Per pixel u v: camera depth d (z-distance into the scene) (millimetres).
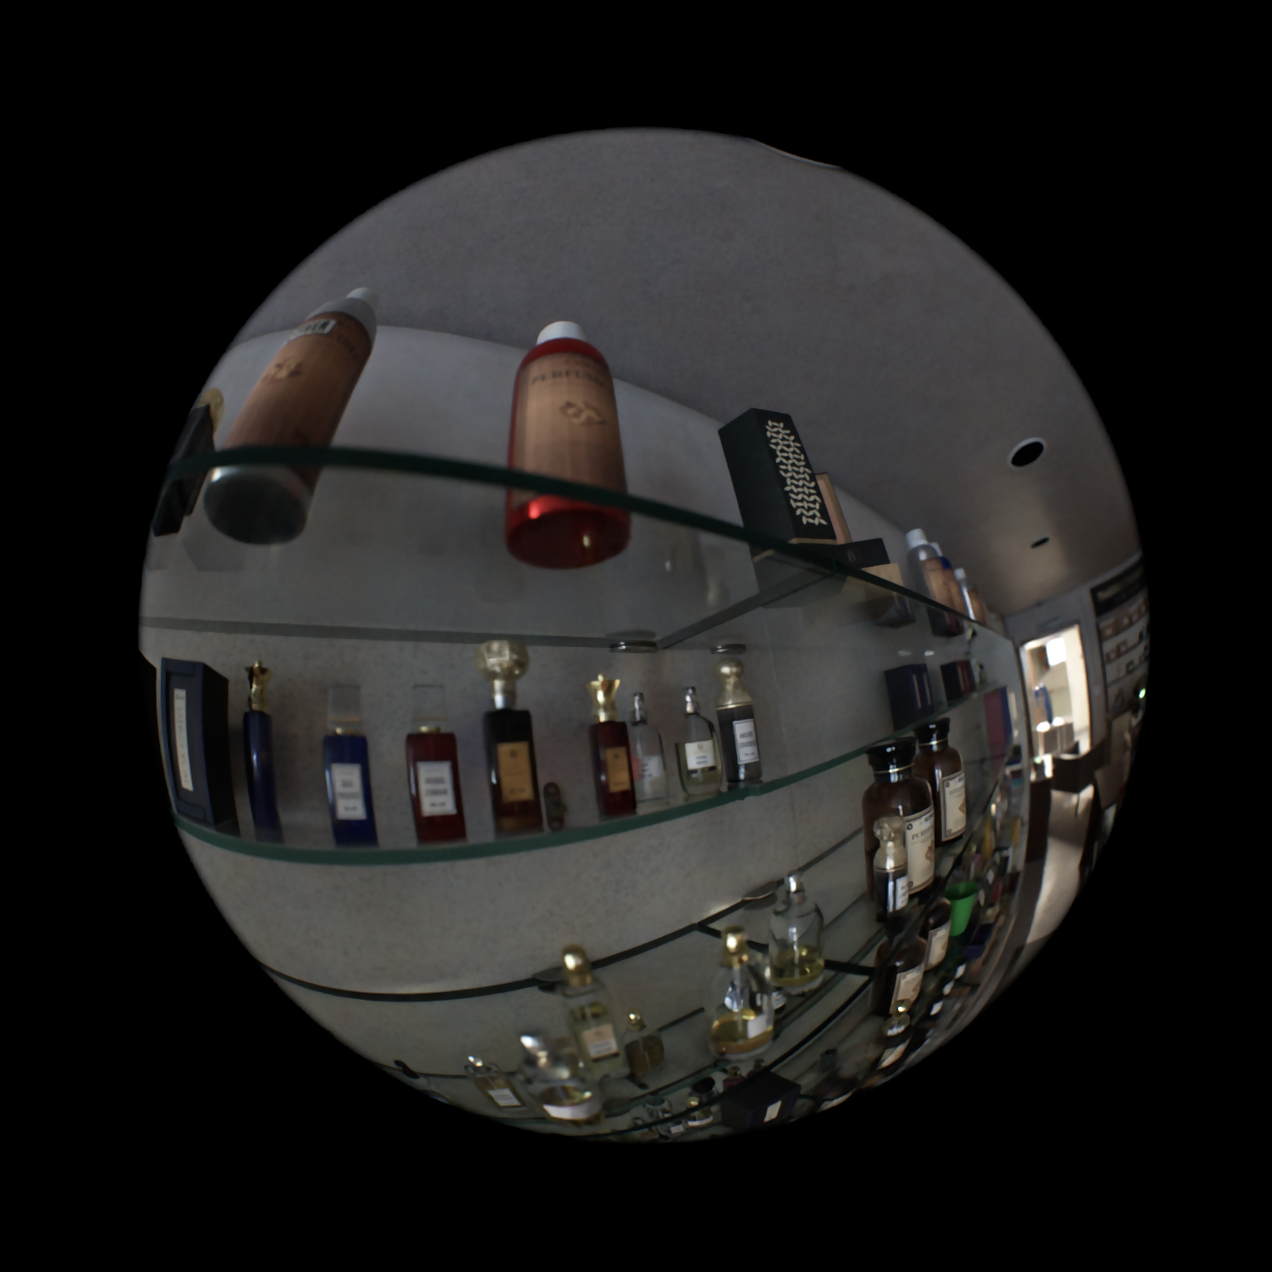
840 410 738
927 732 489
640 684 482
